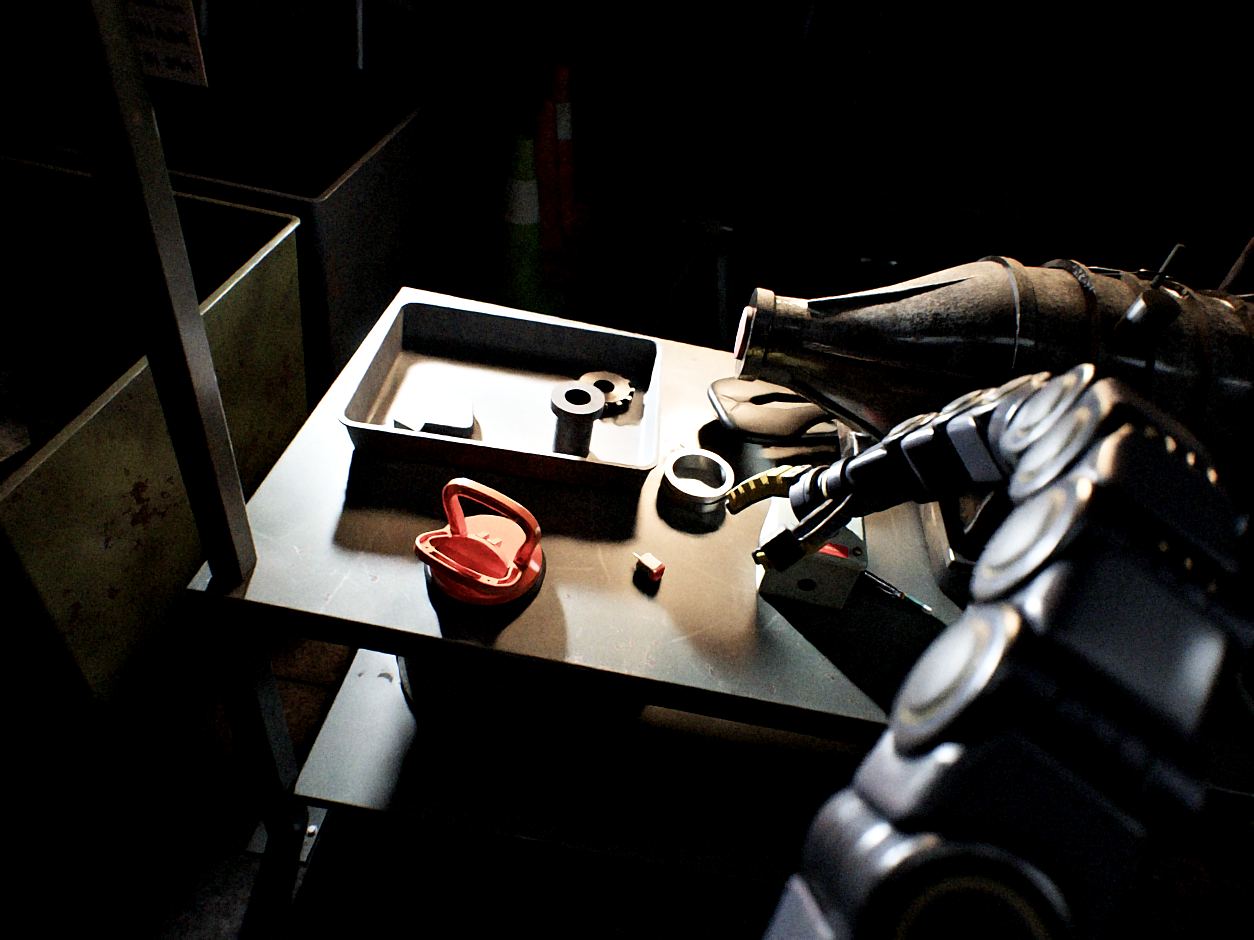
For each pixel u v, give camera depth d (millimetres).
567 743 1058
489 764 1051
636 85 3792
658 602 793
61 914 957
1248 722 802
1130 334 683
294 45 2285
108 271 1123
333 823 1082
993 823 197
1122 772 201
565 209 2496
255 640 793
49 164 1103
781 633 789
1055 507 242
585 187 2802
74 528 740
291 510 804
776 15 5538
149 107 479
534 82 3579
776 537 539
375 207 1318
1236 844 1286
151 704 958
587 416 870
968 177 3584
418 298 1134
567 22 4465
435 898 1034
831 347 756
